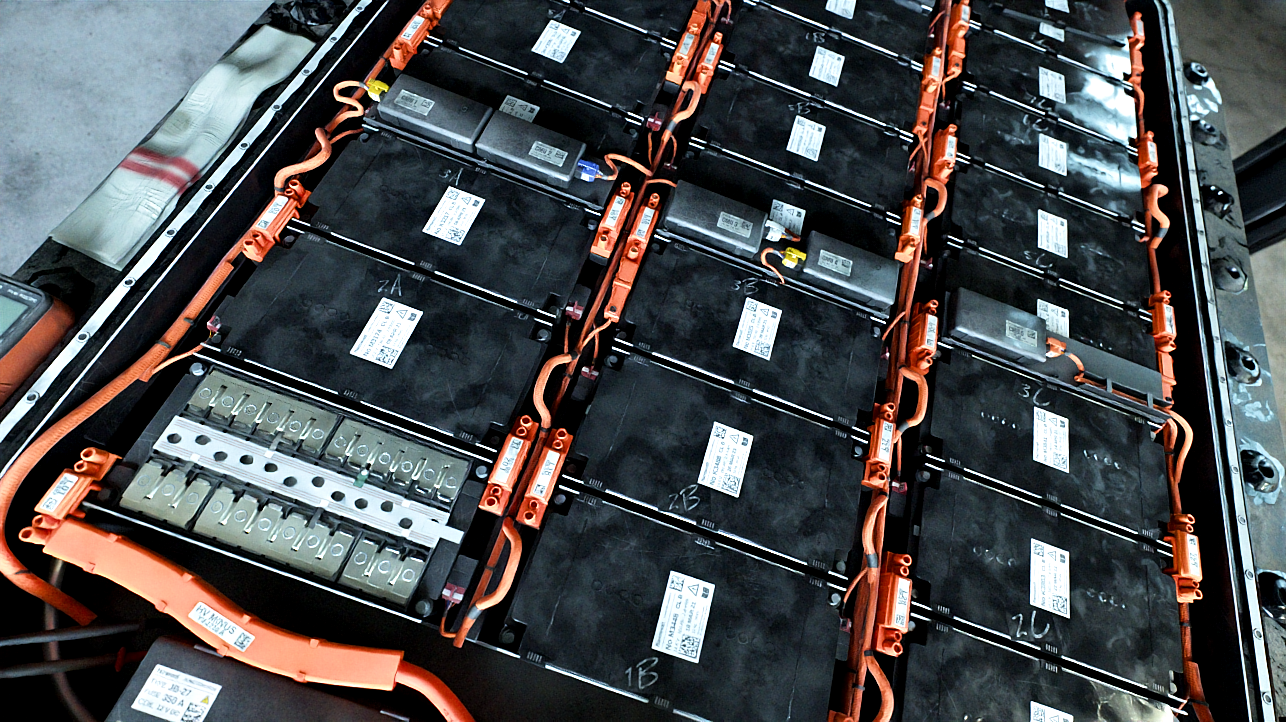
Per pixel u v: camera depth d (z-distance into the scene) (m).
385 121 0.735
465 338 0.646
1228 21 2.962
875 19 1.001
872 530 0.640
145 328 0.612
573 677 0.592
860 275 0.740
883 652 0.608
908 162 0.877
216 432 0.572
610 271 0.745
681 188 0.745
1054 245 0.862
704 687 0.551
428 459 0.597
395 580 0.549
